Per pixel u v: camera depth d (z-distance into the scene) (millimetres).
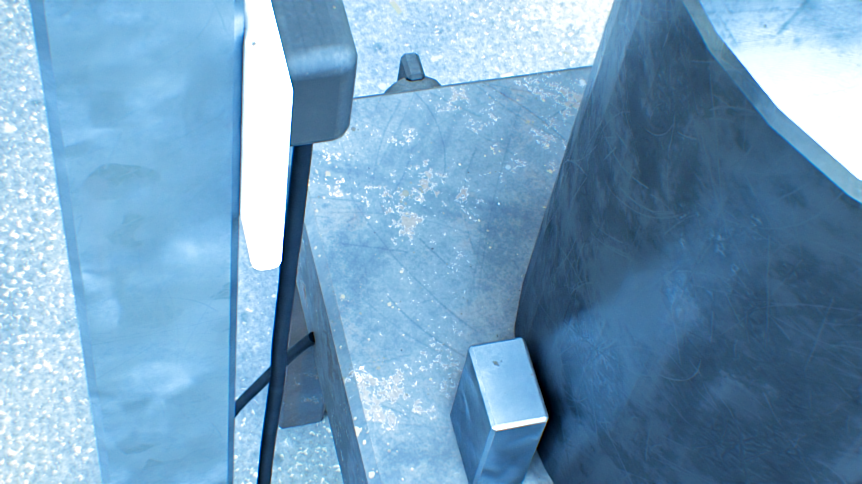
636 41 512
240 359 1088
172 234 459
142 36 381
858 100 421
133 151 420
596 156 566
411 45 1245
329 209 780
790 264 470
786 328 491
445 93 824
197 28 384
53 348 1077
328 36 424
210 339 518
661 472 601
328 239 771
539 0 1283
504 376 667
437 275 767
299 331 951
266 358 1090
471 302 761
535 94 830
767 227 468
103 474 591
